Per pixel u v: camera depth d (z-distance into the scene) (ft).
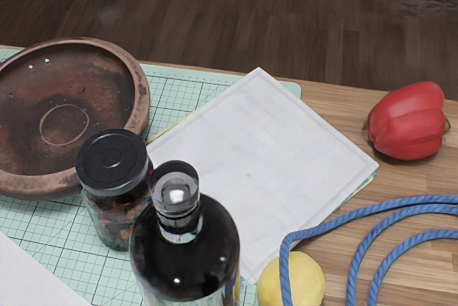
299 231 1.647
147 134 2.026
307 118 2.045
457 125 2.025
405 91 1.819
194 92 2.155
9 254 1.721
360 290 1.628
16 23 7.331
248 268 1.665
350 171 1.892
